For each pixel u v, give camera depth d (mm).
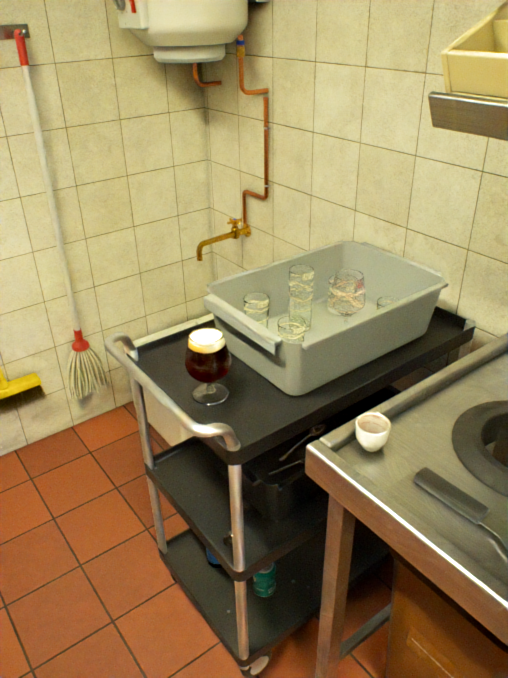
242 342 1287
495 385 1186
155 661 1578
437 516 893
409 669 1301
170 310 2531
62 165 1984
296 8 1666
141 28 1623
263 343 1157
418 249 1598
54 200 1954
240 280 1396
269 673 1544
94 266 2219
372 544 1724
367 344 1273
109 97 1985
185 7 1583
